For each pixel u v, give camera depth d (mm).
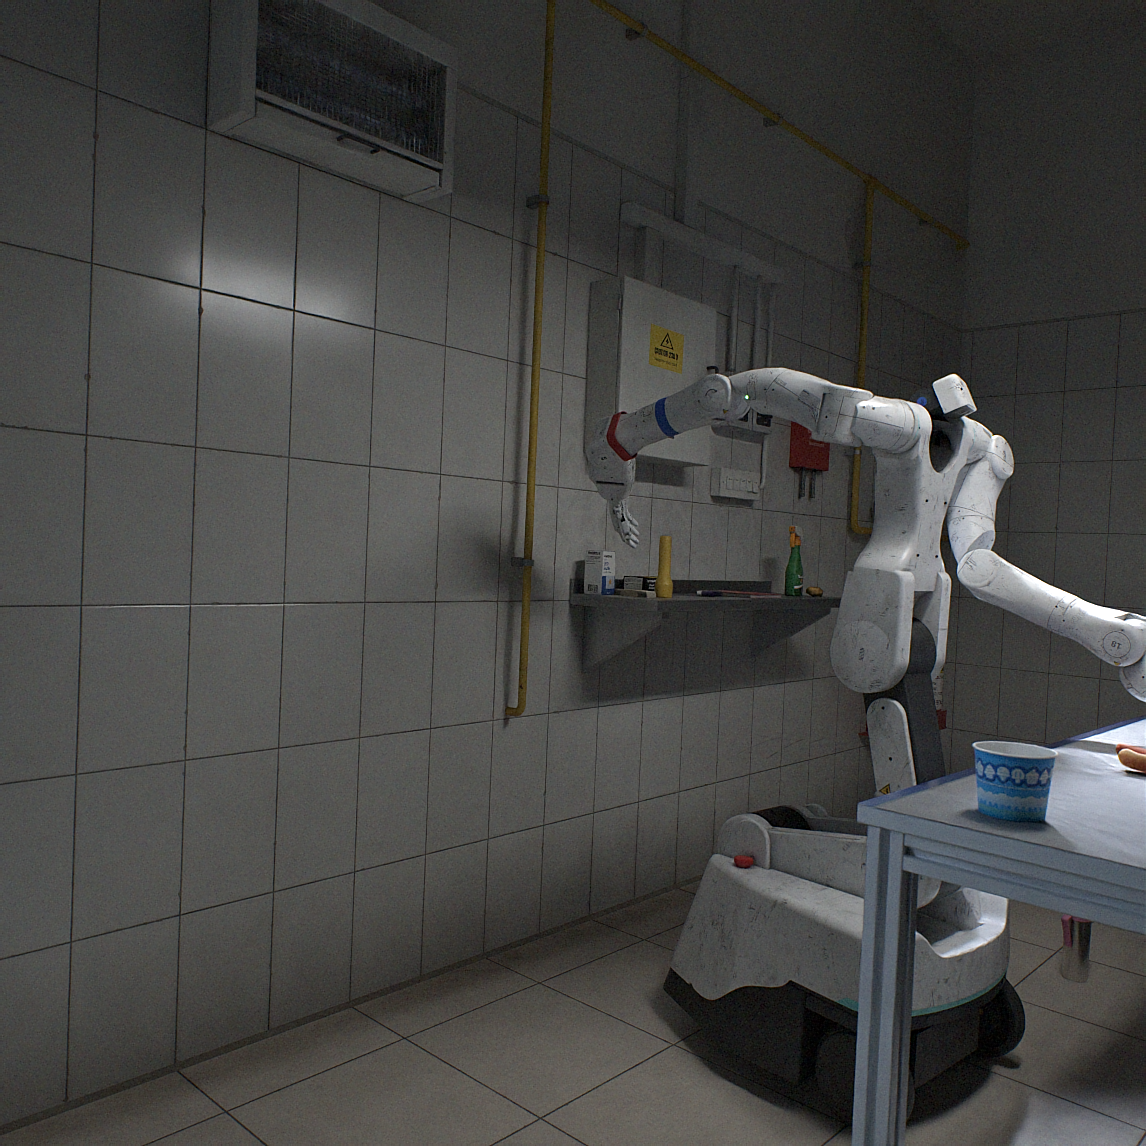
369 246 2157
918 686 1981
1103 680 4097
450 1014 2194
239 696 1984
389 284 2200
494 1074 1952
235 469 1954
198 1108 1793
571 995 2313
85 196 1725
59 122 1688
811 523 3604
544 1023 2171
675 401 2043
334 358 2106
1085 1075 2046
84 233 1727
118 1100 1807
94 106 1728
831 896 1949
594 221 2679
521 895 2599
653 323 2690
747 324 3239
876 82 3802
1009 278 4370
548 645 2628
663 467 2951
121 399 1786
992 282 4420
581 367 2669
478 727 2459
